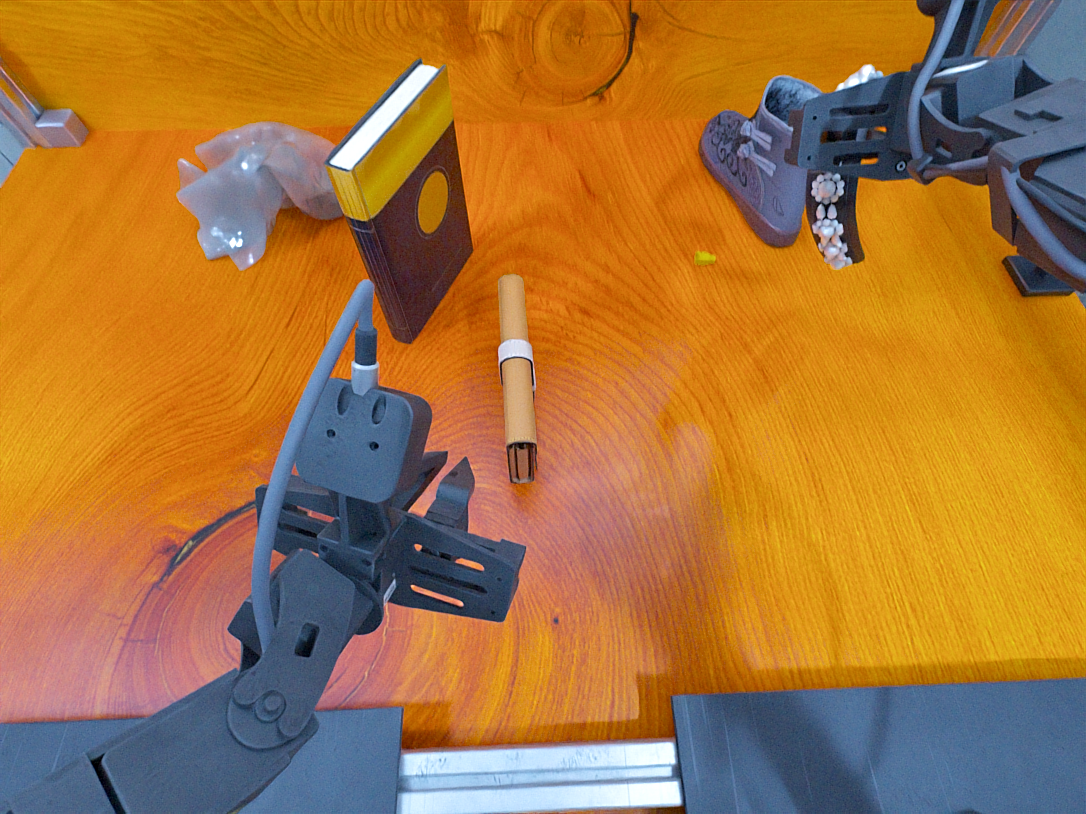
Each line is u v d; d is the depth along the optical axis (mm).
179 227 729
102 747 168
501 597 290
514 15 710
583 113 831
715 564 517
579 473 561
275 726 196
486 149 809
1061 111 252
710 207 751
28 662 474
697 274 692
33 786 156
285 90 784
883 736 410
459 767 405
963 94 298
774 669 474
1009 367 626
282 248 711
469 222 735
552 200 757
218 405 598
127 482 554
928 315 662
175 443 576
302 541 309
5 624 489
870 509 544
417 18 709
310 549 310
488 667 473
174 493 549
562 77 782
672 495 550
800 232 729
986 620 494
